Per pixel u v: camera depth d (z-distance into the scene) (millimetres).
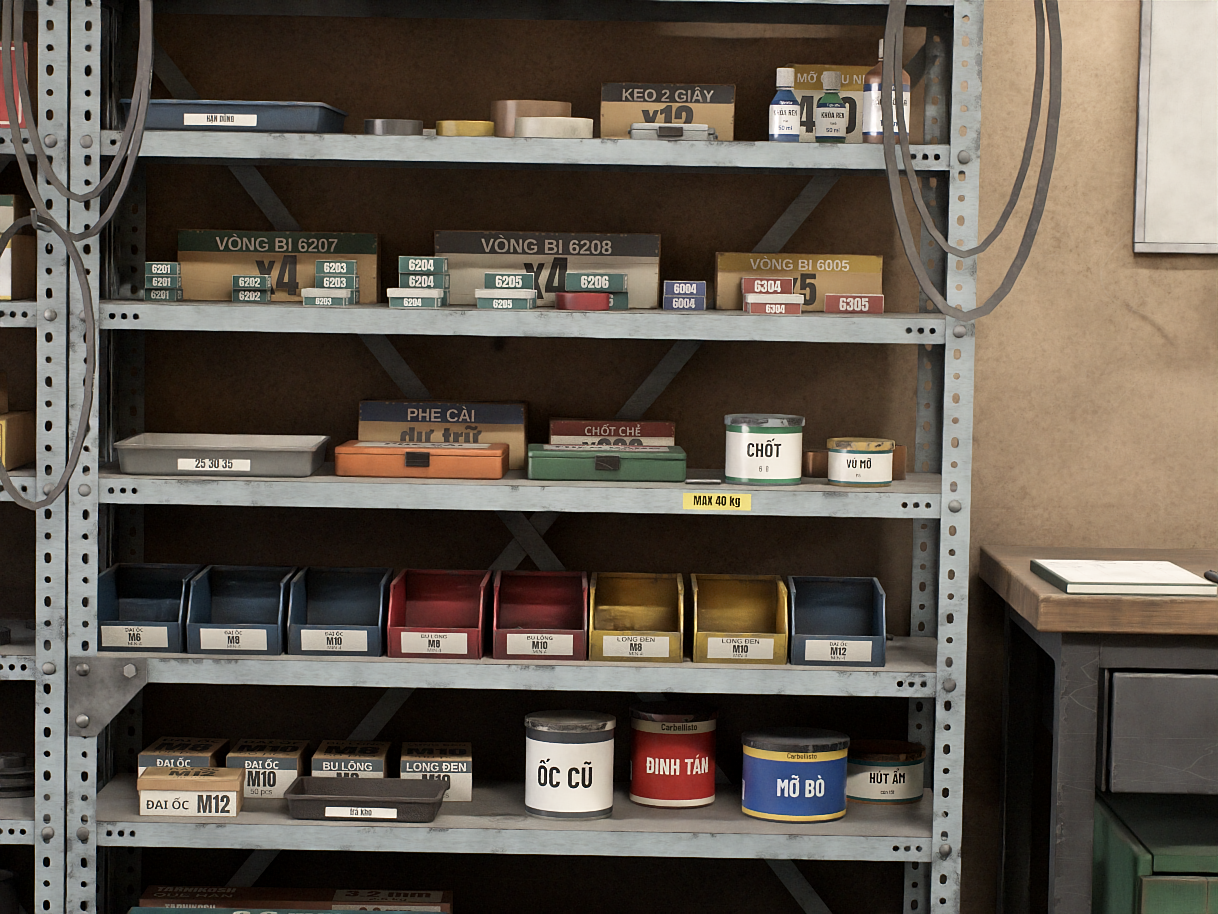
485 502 3147
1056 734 3011
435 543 3479
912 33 3432
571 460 3214
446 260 3321
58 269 3129
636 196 3448
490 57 3437
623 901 3508
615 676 3160
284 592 3221
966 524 3142
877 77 3185
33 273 3341
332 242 3369
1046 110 3437
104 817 3195
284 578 3251
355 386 3466
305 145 3121
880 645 3176
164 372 3467
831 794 3239
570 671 3160
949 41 3400
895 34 3068
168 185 3451
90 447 3143
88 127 3118
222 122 3142
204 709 3495
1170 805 3327
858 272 3374
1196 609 2955
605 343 3460
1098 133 3438
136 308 3135
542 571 3371
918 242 3449
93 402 3139
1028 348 3457
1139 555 3364
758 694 3489
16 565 3485
